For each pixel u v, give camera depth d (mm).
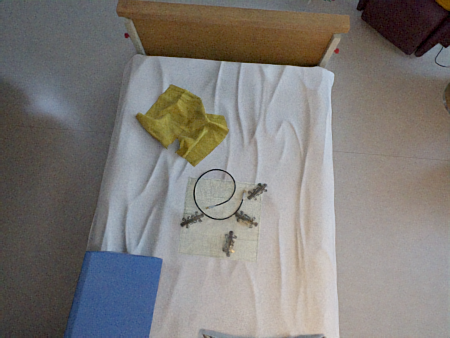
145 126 1224
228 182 1184
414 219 1821
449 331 1636
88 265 946
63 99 2058
